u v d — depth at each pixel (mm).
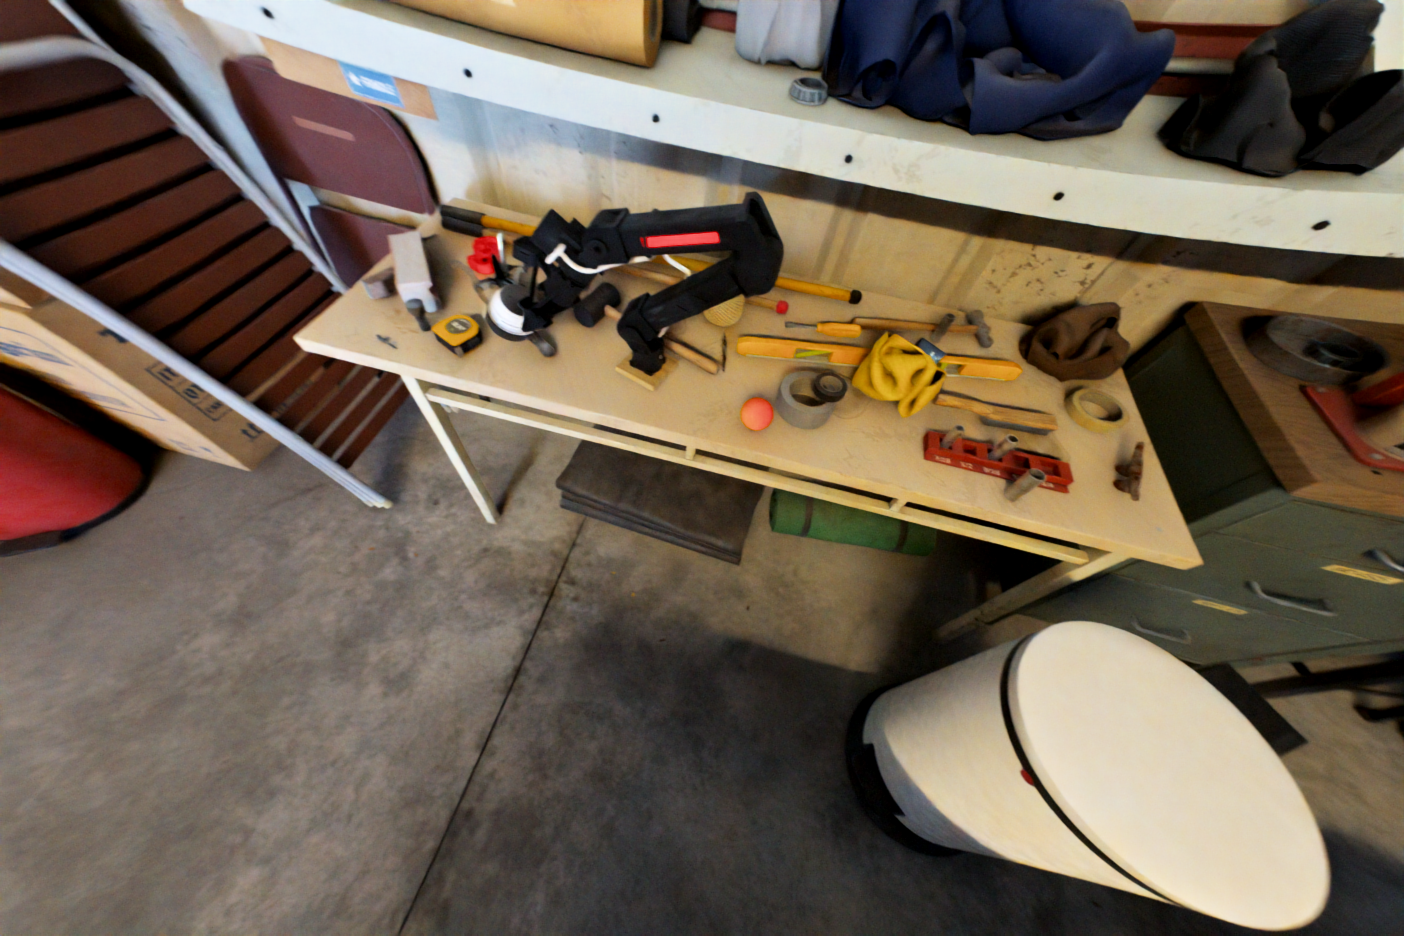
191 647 1332
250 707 1265
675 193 1197
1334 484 810
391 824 1157
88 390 1379
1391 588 1004
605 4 702
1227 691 834
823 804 1247
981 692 878
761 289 738
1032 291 1186
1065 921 1185
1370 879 1318
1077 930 1180
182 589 1411
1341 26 685
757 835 1200
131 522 1507
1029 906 1189
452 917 1084
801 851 1192
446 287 1082
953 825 1013
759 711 1352
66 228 1024
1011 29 713
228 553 1474
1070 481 902
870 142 727
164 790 1176
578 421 1869
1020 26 693
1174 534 881
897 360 886
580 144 1155
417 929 1073
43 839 1136
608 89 753
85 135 1029
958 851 1217
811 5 755
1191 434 1027
